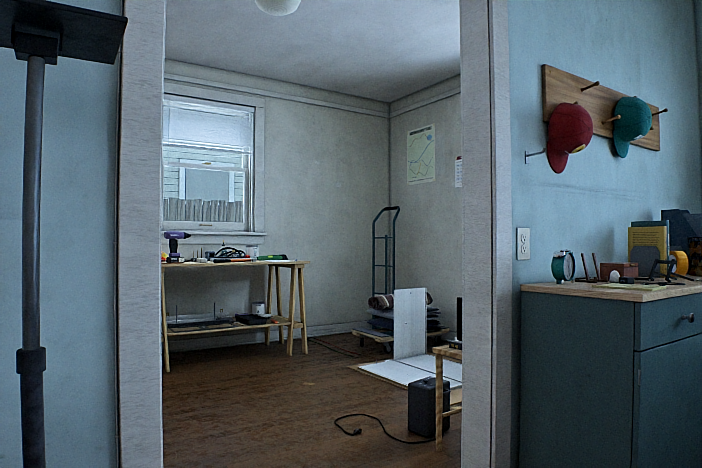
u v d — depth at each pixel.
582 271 1.853
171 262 3.307
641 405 1.256
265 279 4.251
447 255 4.293
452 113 4.249
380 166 4.973
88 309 0.912
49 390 0.871
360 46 3.584
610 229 1.977
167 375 3.118
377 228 4.941
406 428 2.234
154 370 0.962
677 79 2.399
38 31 0.709
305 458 1.914
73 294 0.898
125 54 0.938
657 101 2.256
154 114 0.969
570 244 1.808
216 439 2.094
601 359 1.345
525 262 1.653
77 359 0.900
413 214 4.704
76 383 0.897
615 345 1.310
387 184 5.021
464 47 1.658
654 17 2.271
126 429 0.929
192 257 3.898
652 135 2.177
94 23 0.691
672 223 2.085
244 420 2.331
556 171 1.757
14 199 0.846
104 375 0.925
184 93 3.856
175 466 1.824
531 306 1.554
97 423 0.916
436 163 4.426
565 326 1.447
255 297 4.196
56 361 0.879
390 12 3.041
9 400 0.835
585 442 1.379
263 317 3.689
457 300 3.836
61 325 0.886
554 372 1.476
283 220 4.356
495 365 1.538
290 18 3.124
